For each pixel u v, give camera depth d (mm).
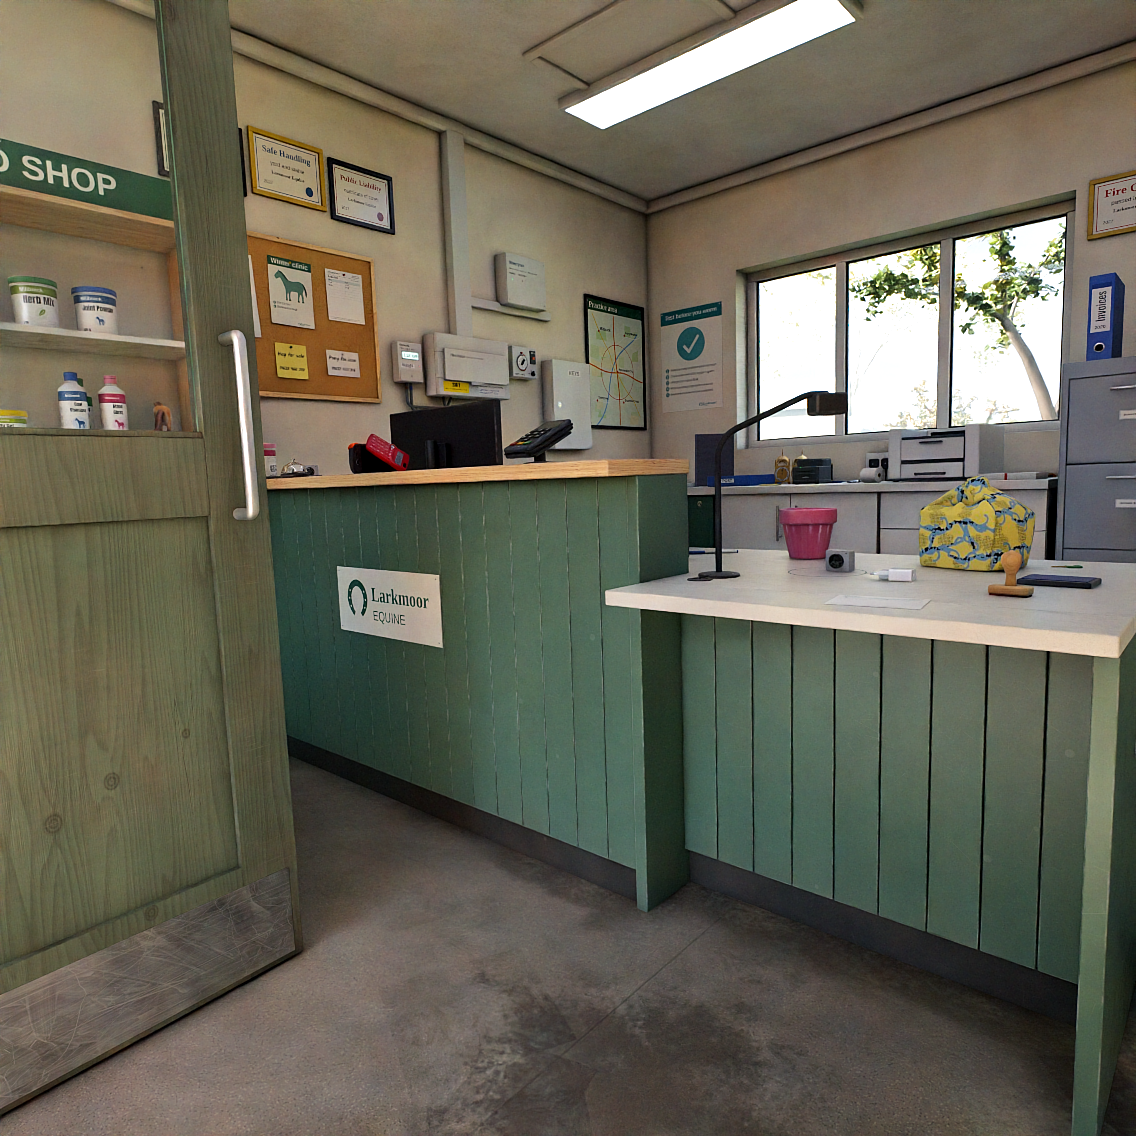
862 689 1471
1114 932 1098
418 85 3151
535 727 1875
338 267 3106
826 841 1555
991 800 1339
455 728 2087
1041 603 1210
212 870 1447
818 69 3139
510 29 2785
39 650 1214
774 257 4128
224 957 1460
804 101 3406
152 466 1320
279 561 2641
